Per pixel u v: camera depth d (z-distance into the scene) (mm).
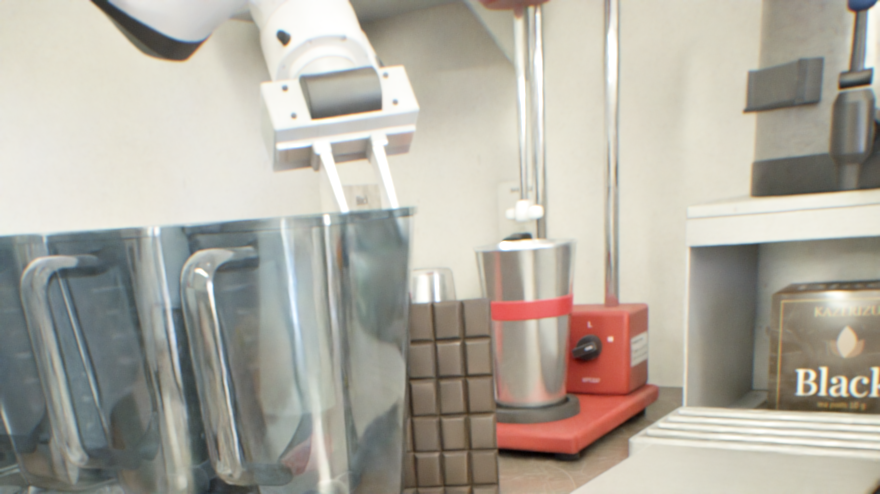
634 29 1117
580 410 986
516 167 1242
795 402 922
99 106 1106
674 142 1125
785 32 845
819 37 816
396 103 830
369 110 823
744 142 1084
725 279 1008
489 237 1291
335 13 842
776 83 844
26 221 1045
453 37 1243
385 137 837
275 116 811
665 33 1100
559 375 955
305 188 1401
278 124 808
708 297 971
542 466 910
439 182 1311
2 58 1008
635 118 1142
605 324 1018
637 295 1198
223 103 1256
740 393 1099
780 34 851
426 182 1322
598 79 1154
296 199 1387
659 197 1151
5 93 1013
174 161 1200
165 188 1192
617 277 1030
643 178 1156
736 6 1053
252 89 1296
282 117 811
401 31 1282
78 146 1088
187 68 1203
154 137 1172
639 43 1118
